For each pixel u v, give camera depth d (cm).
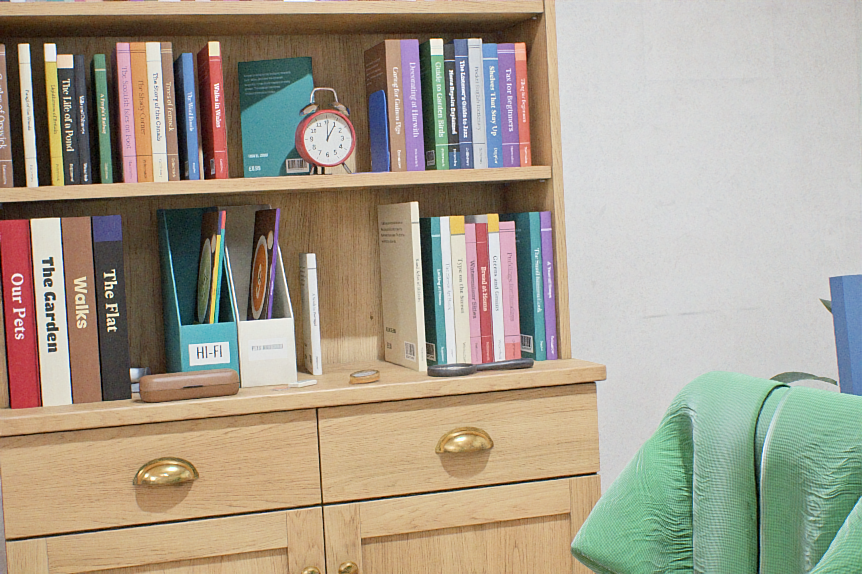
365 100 256.5
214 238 227.3
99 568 208.5
